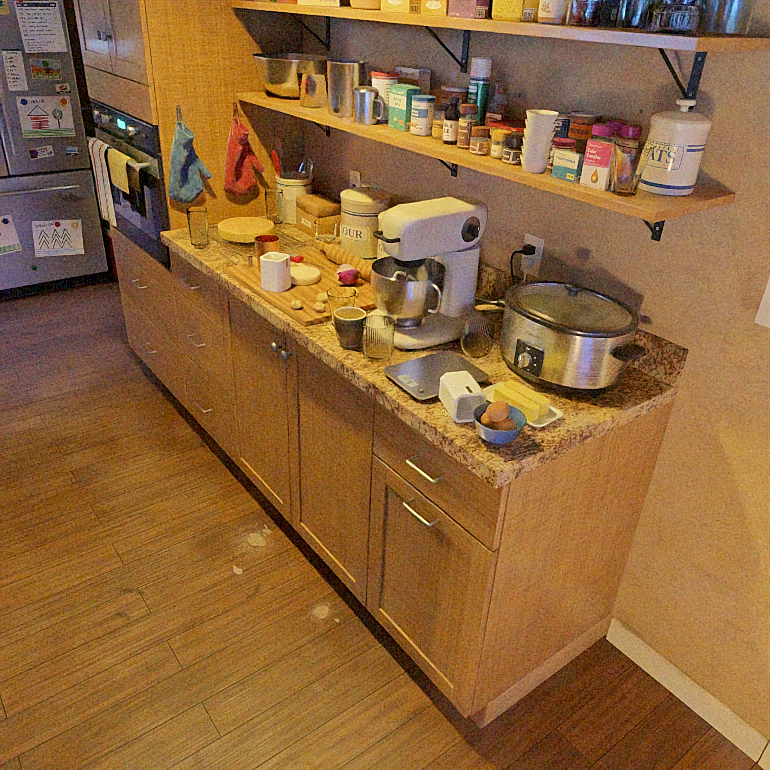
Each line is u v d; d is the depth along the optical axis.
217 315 2.408
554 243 1.900
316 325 1.918
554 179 1.507
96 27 2.626
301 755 1.778
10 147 3.801
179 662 2.006
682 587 1.868
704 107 1.473
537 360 1.611
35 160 3.903
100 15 2.535
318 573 2.336
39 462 2.804
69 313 4.062
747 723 1.815
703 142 1.380
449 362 1.719
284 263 2.036
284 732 1.831
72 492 2.649
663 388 1.687
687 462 1.748
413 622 1.875
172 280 2.698
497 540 1.477
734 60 1.399
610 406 1.600
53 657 2.003
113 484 2.702
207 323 2.510
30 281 4.162
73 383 3.362
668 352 1.683
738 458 1.631
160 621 2.132
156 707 1.879
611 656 2.090
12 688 1.910
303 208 2.570
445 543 1.638
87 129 4.701
